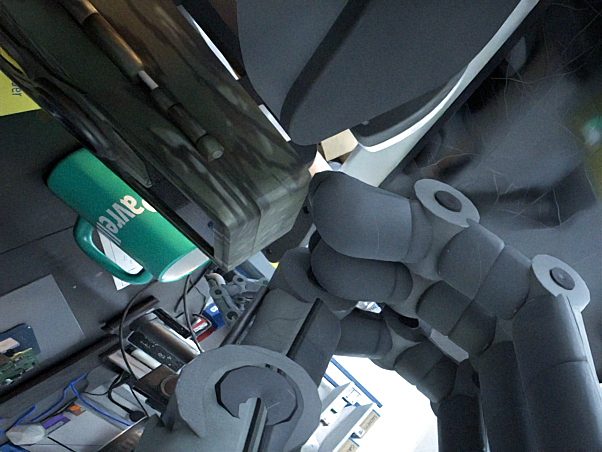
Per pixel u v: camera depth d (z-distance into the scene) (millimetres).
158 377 635
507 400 91
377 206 70
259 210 189
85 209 341
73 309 584
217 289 467
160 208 222
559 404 68
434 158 332
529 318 80
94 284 557
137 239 353
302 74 104
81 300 575
